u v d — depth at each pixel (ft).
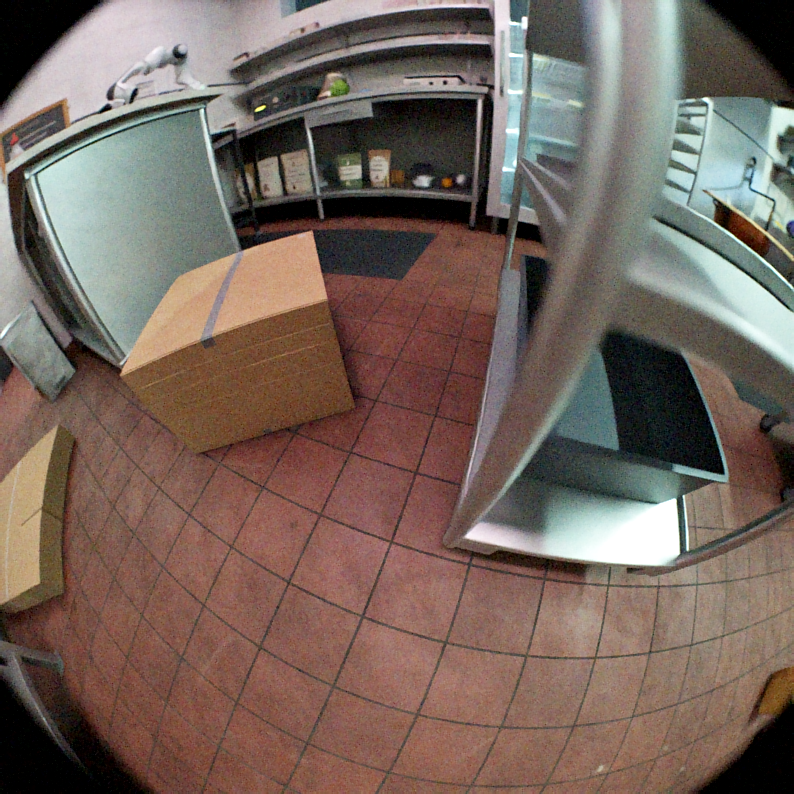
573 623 1.115
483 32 2.482
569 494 1.088
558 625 1.128
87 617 0.771
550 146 4.249
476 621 1.220
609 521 0.977
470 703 0.880
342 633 1.192
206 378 1.494
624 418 1.316
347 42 3.186
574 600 1.211
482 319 2.951
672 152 2.845
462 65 3.389
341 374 1.894
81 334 2.484
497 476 0.509
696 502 1.423
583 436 1.265
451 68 3.521
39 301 2.028
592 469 0.898
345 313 3.094
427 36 2.873
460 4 1.690
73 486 1.557
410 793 0.425
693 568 1.092
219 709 0.708
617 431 1.266
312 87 3.681
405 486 1.798
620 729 0.478
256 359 1.552
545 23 0.436
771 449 1.469
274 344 1.527
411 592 1.358
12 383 3.235
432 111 4.588
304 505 1.712
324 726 0.771
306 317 1.480
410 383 2.377
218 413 1.733
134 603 1.048
